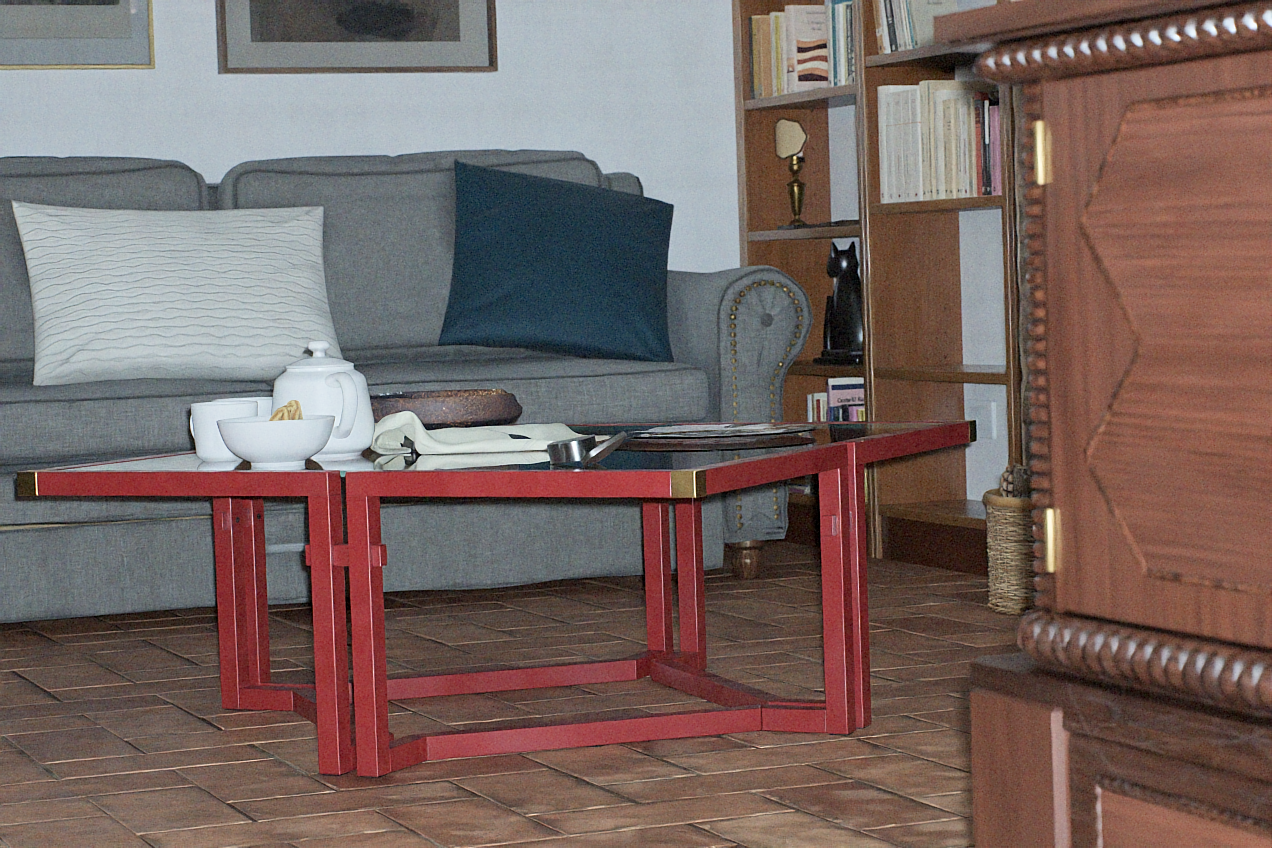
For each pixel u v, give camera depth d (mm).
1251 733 1826
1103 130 2018
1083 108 2040
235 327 5451
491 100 6267
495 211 5760
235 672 4147
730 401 5604
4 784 3605
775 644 4671
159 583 5178
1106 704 1984
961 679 4215
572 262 5687
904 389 5955
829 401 6166
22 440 5071
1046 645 2078
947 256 5980
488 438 3927
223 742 3870
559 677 4265
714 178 6468
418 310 5788
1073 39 1975
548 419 5439
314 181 5758
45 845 3198
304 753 3759
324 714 3574
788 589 5453
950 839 3057
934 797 3298
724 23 6463
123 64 5952
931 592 5324
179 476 3645
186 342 5409
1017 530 4917
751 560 5654
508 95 6281
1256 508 1866
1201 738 1878
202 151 6036
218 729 3994
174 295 5420
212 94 6040
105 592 5143
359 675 3548
